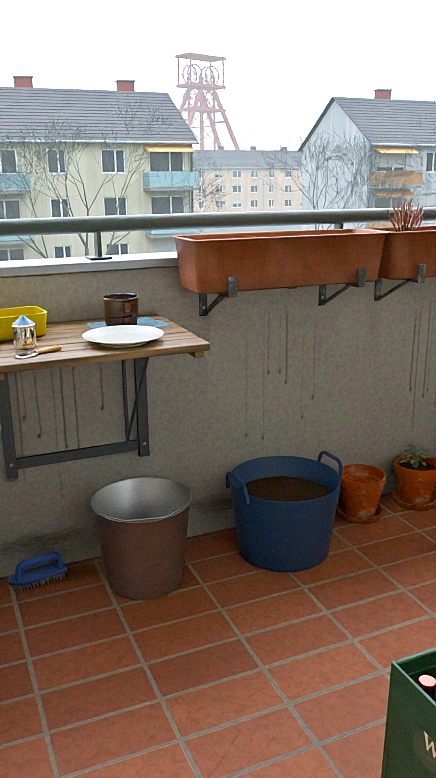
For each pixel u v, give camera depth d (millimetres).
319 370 2192
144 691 1504
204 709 1451
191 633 1699
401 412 2376
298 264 1847
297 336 2125
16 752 1339
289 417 2194
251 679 1539
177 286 1924
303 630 1707
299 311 2104
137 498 1996
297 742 1361
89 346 1547
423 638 1669
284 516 1883
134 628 1720
